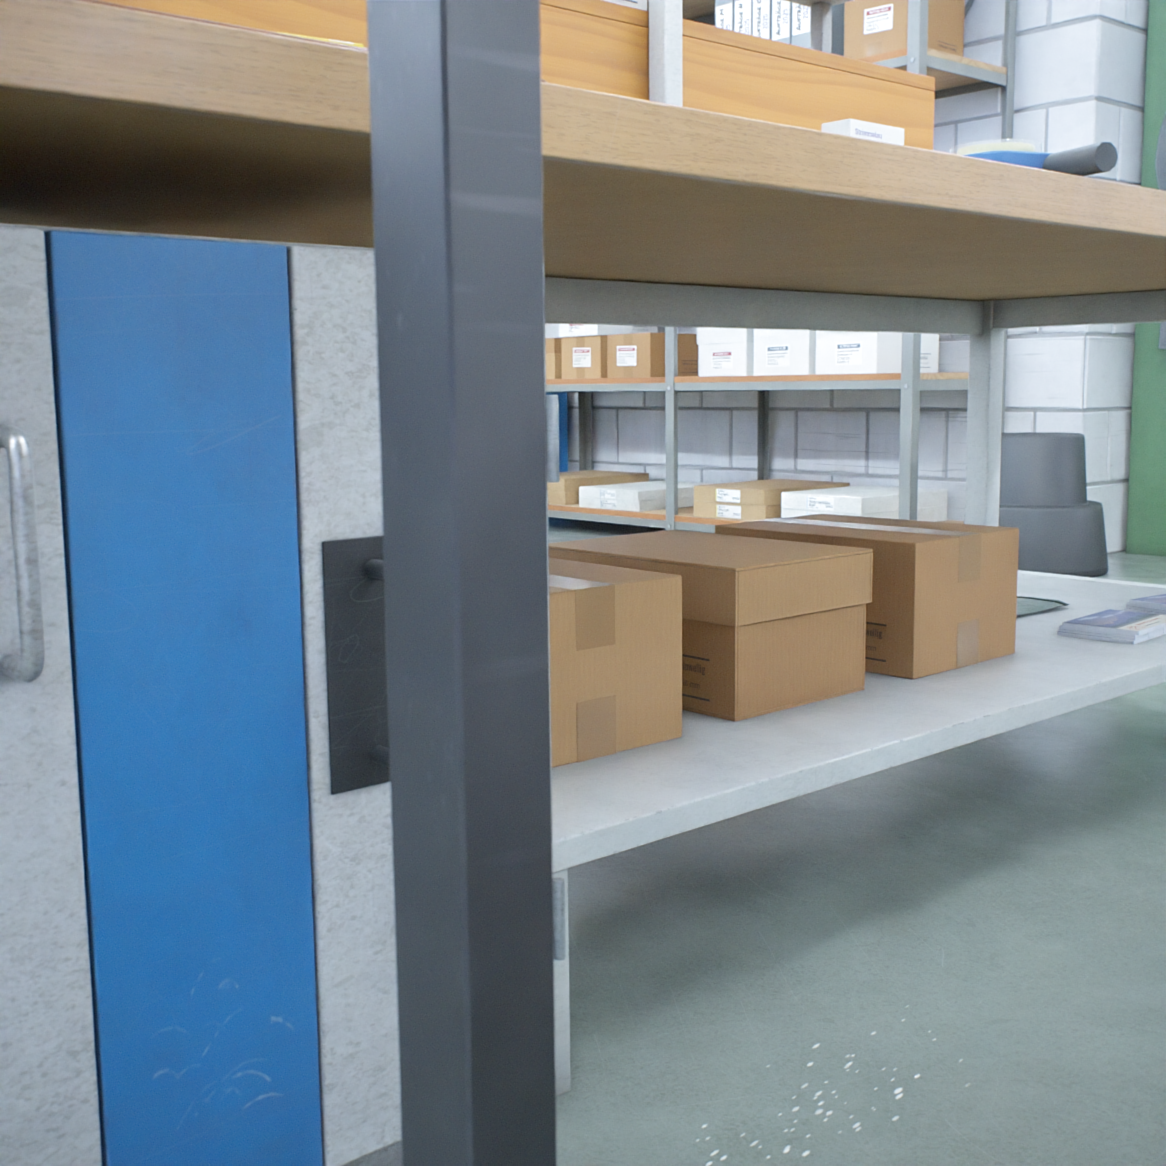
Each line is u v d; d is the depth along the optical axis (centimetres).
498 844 48.9
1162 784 191.6
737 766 125.8
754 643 143.2
